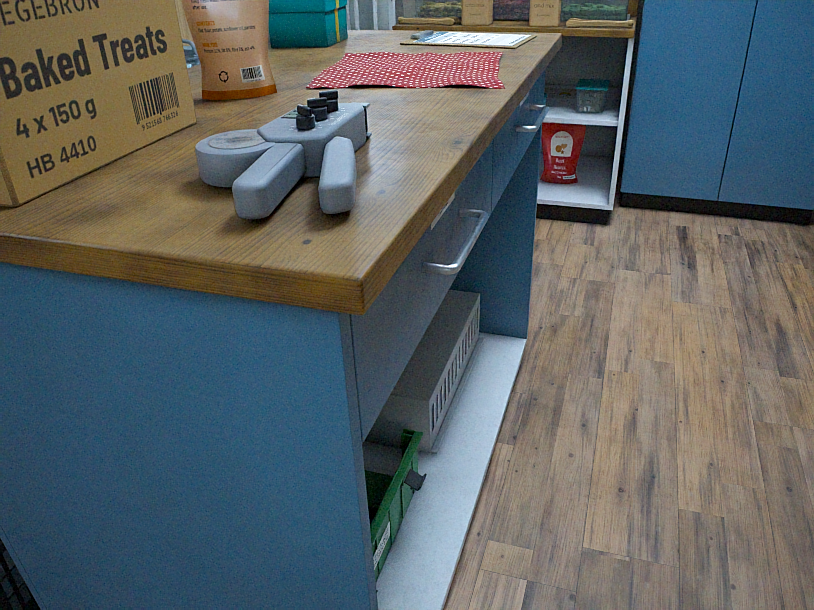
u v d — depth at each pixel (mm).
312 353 526
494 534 1355
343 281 455
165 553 769
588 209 2692
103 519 777
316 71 1113
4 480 813
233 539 704
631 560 1284
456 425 1507
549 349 1934
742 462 1503
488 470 1516
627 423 1639
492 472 1510
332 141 617
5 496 835
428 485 1348
